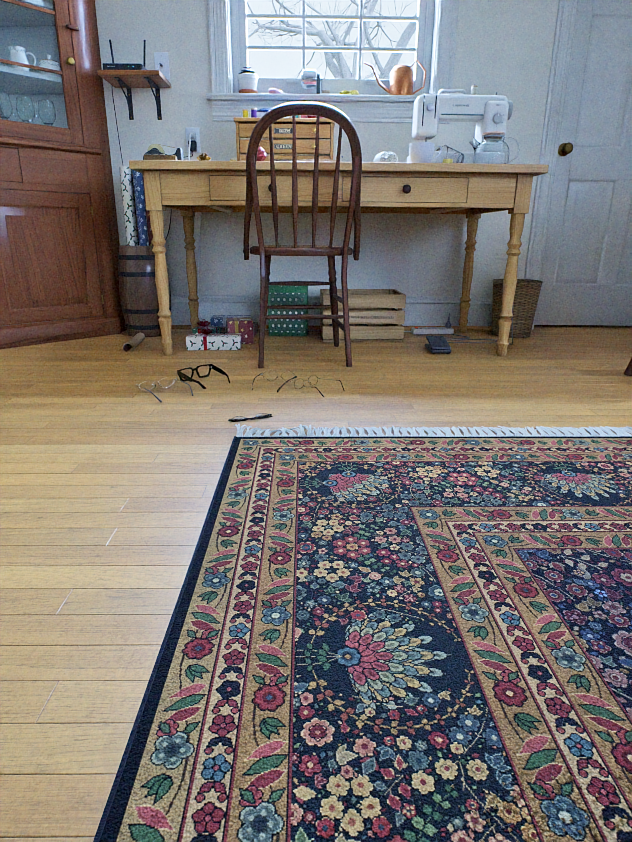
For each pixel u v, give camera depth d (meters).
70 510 0.990
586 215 2.898
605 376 1.987
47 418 1.488
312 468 1.167
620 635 0.678
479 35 2.539
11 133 2.240
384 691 0.593
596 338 2.750
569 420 1.502
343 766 0.508
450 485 1.090
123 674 0.620
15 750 0.526
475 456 1.236
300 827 0.454
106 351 2.355
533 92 2.623
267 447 1.281
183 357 2.248
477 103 2.176
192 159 2.694
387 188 2.073
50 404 1.611
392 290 2.803
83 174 2.485
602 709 0.570
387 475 1.134
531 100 2.634
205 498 1.040
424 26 2.594
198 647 0.655
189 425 1.441
